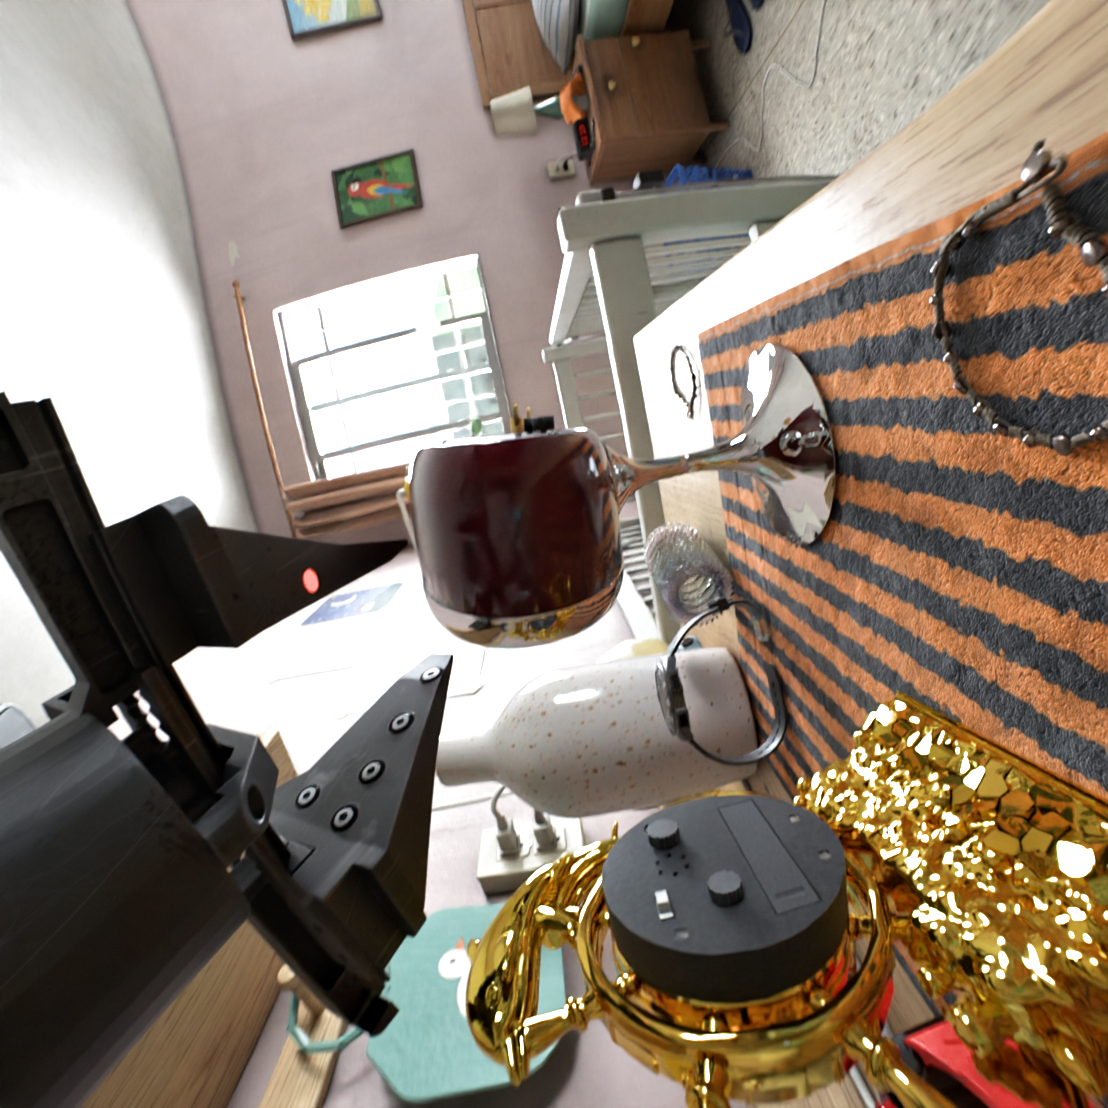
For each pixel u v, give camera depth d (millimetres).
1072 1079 76
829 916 96
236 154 1973
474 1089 285
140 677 80
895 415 152
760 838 126
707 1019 94
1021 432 102
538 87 1963
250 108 1928
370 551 138
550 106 1859
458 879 523
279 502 2372
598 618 191
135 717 95
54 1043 55
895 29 926
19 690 1029
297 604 102
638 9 1529
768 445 225
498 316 2245
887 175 126
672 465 234
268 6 1835
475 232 2151
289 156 1999
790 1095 81
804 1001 92
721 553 388
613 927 113
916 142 112
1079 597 96
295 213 2068
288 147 1988
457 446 171
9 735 115
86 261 1413
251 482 2341
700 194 531
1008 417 107
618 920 109
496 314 2243
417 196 2081
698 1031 87
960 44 812
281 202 2049
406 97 1974
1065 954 78
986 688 130
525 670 999
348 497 2236
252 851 93
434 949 401
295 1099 310
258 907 103
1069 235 80
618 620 1145
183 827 72
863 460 176
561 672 411
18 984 53
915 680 166
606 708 367
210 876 73
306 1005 360
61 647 79
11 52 1329
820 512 212
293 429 2300
